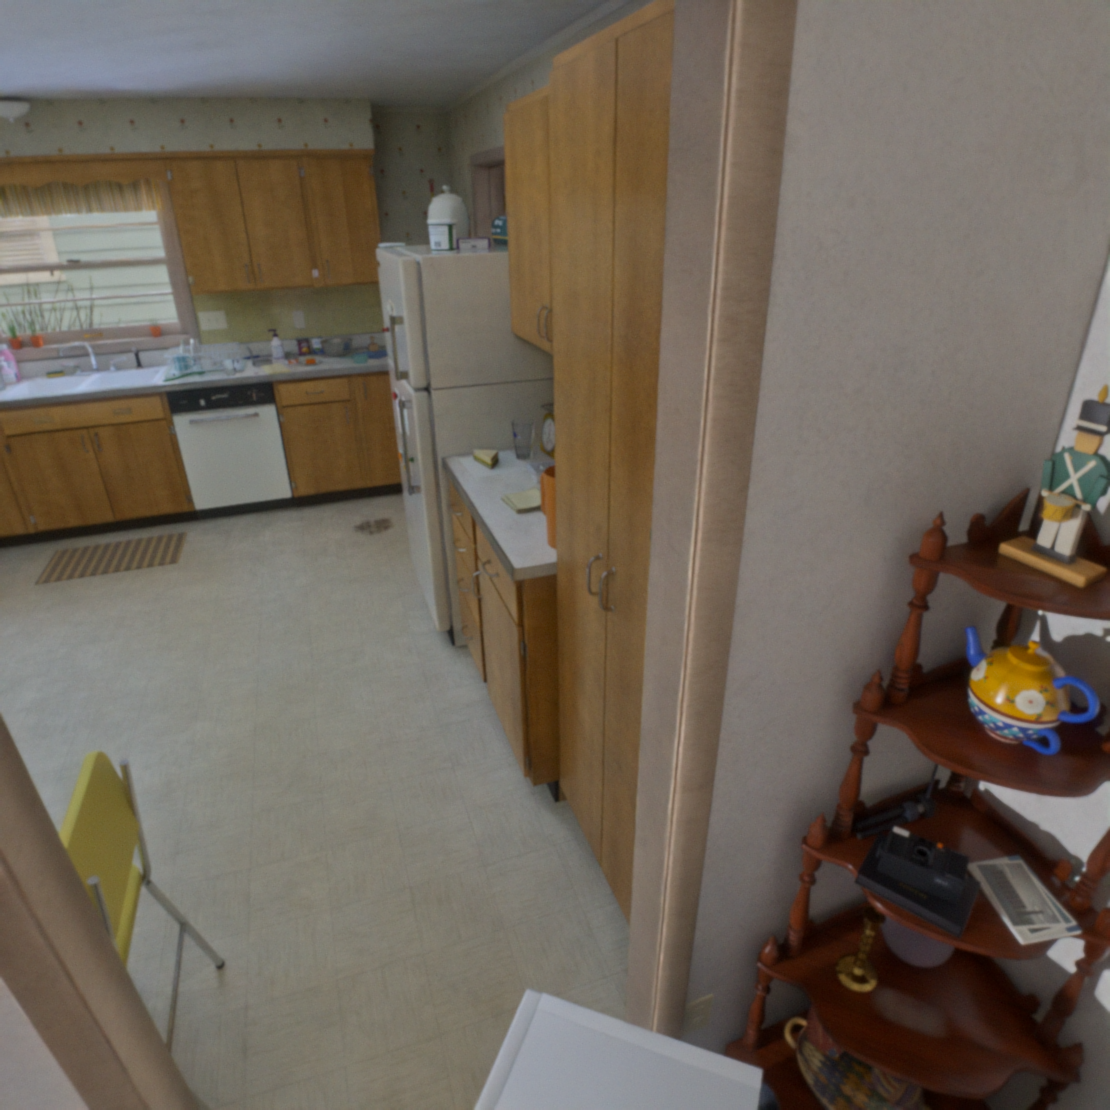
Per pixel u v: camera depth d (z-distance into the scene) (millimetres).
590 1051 958
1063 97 822
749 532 939
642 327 1211
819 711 1151
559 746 2268
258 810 2345
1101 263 955
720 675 1012
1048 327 970
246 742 2648
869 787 1299
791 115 721
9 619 3455
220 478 4388
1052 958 1211
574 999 1770
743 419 842
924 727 1069
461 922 1971
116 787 1471
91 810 1334
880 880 1130
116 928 1297
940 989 1289
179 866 2137
